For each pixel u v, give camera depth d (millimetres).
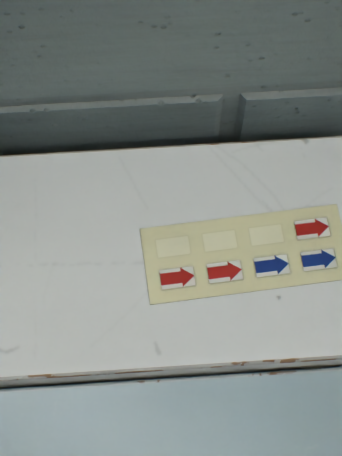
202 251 585
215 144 612
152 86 586
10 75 564
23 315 572
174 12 517
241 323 570
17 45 536
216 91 603
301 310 573
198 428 560
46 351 564
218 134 654
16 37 529
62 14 513
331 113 632
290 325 570
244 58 564
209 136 651
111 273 581
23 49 540
